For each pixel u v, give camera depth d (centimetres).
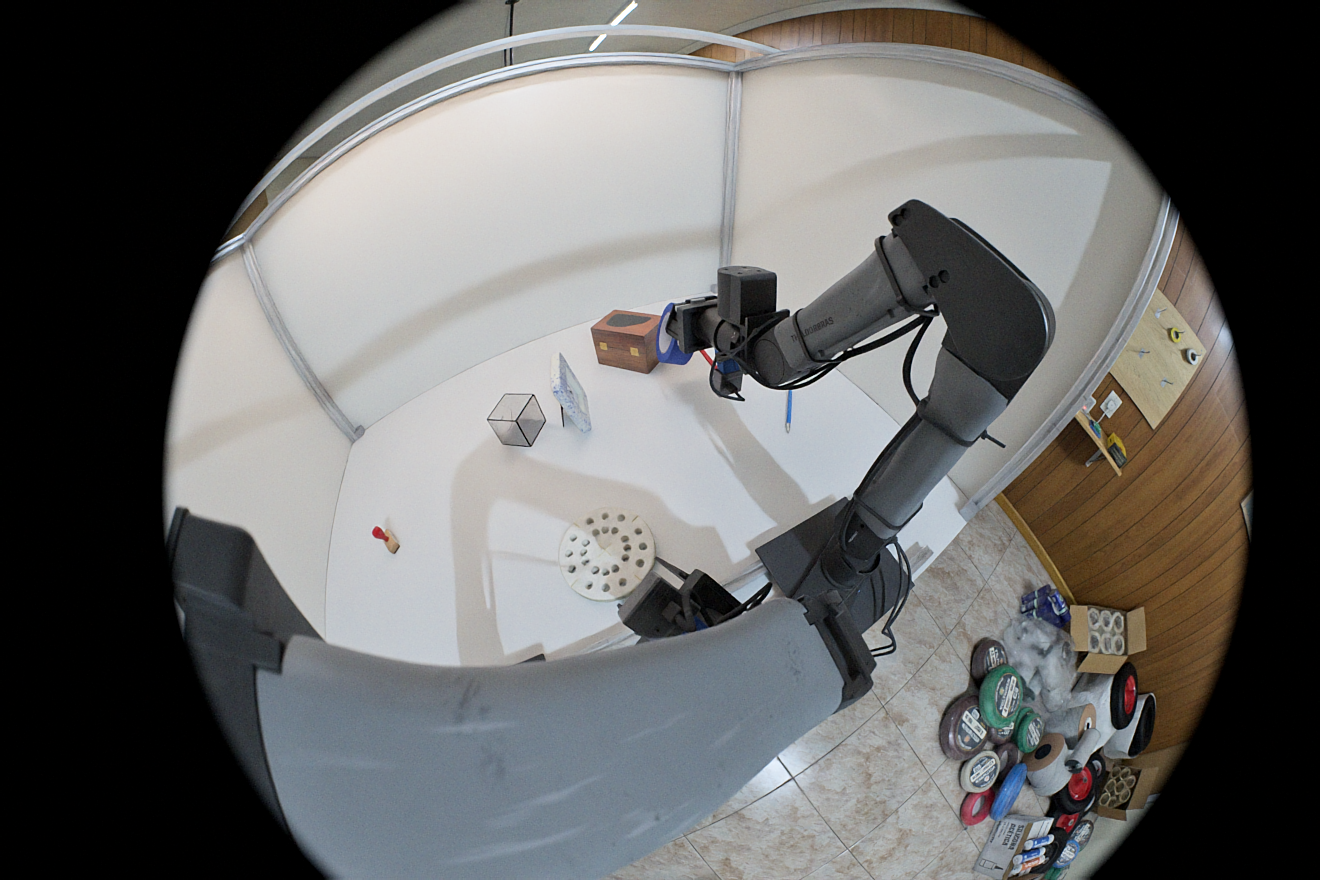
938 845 49.3
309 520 35.0
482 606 39.8
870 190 39.6
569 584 41.5
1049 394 30.3
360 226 25.4
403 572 40.8
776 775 79.0
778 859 58.5
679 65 30.9
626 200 61.9
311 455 38.9
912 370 55.0
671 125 47.3
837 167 41.3
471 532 46.6
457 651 35.2
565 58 19.4
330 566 37.9
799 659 10.6
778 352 31.9
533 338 80.6
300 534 30.9
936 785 67.9
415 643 34.4
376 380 56.1
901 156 29.4
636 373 70.4
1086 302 17.7
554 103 30.6
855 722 88.5
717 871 56.1
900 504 25.5
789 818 68.8
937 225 10.7
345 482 50.9
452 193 36.5
